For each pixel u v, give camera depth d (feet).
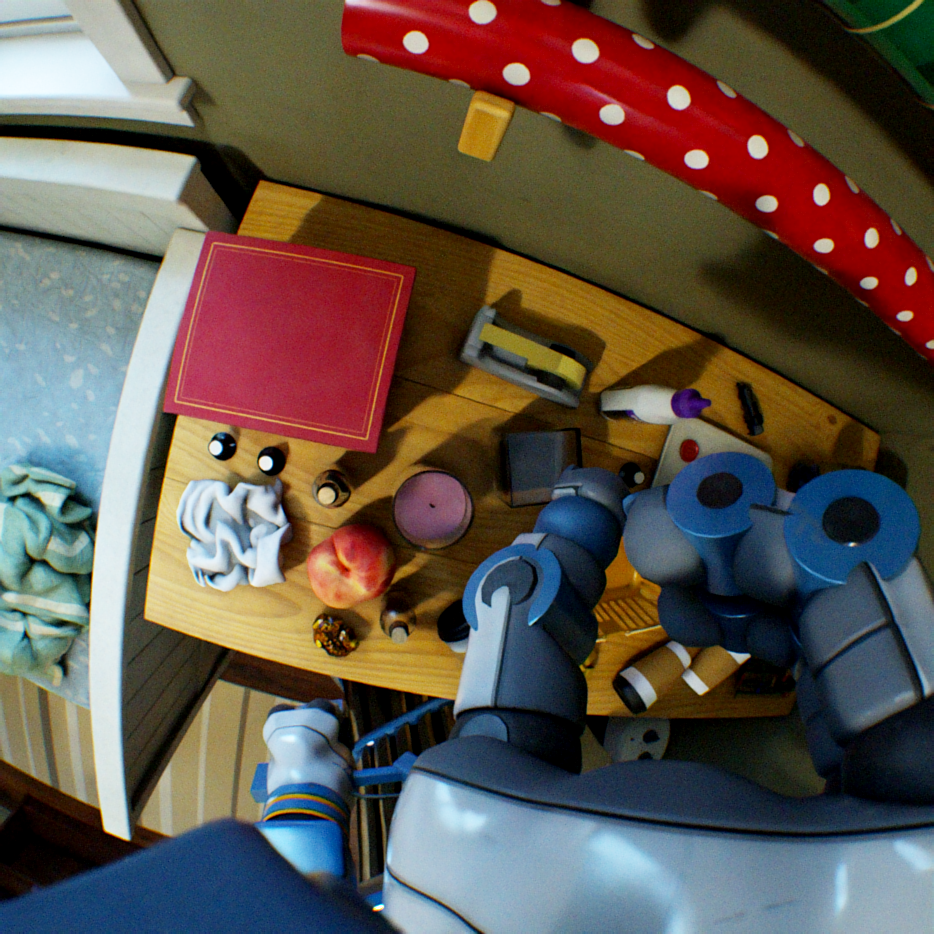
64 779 3.598
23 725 3.471
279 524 1.555
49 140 1.026
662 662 1.818
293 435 1.208
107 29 0.627
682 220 1.157
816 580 0.186
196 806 3.963
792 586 0.211
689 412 1.356
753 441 1.985
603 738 2.951
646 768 0.177
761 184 0.520
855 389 1.806
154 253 2.165
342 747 0.957
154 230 1.715
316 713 0.948
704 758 2.750
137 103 0.900
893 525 0.173
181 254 1.476
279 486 1.604
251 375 1.174
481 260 1.692
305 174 1.477
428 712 2.460
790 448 2.038
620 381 1.831
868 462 2.183
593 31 0.420
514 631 0.310
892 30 0.197
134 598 1.725
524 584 0.336
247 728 4.037
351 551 1.432
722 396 1.932
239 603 1.616
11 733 3.426
